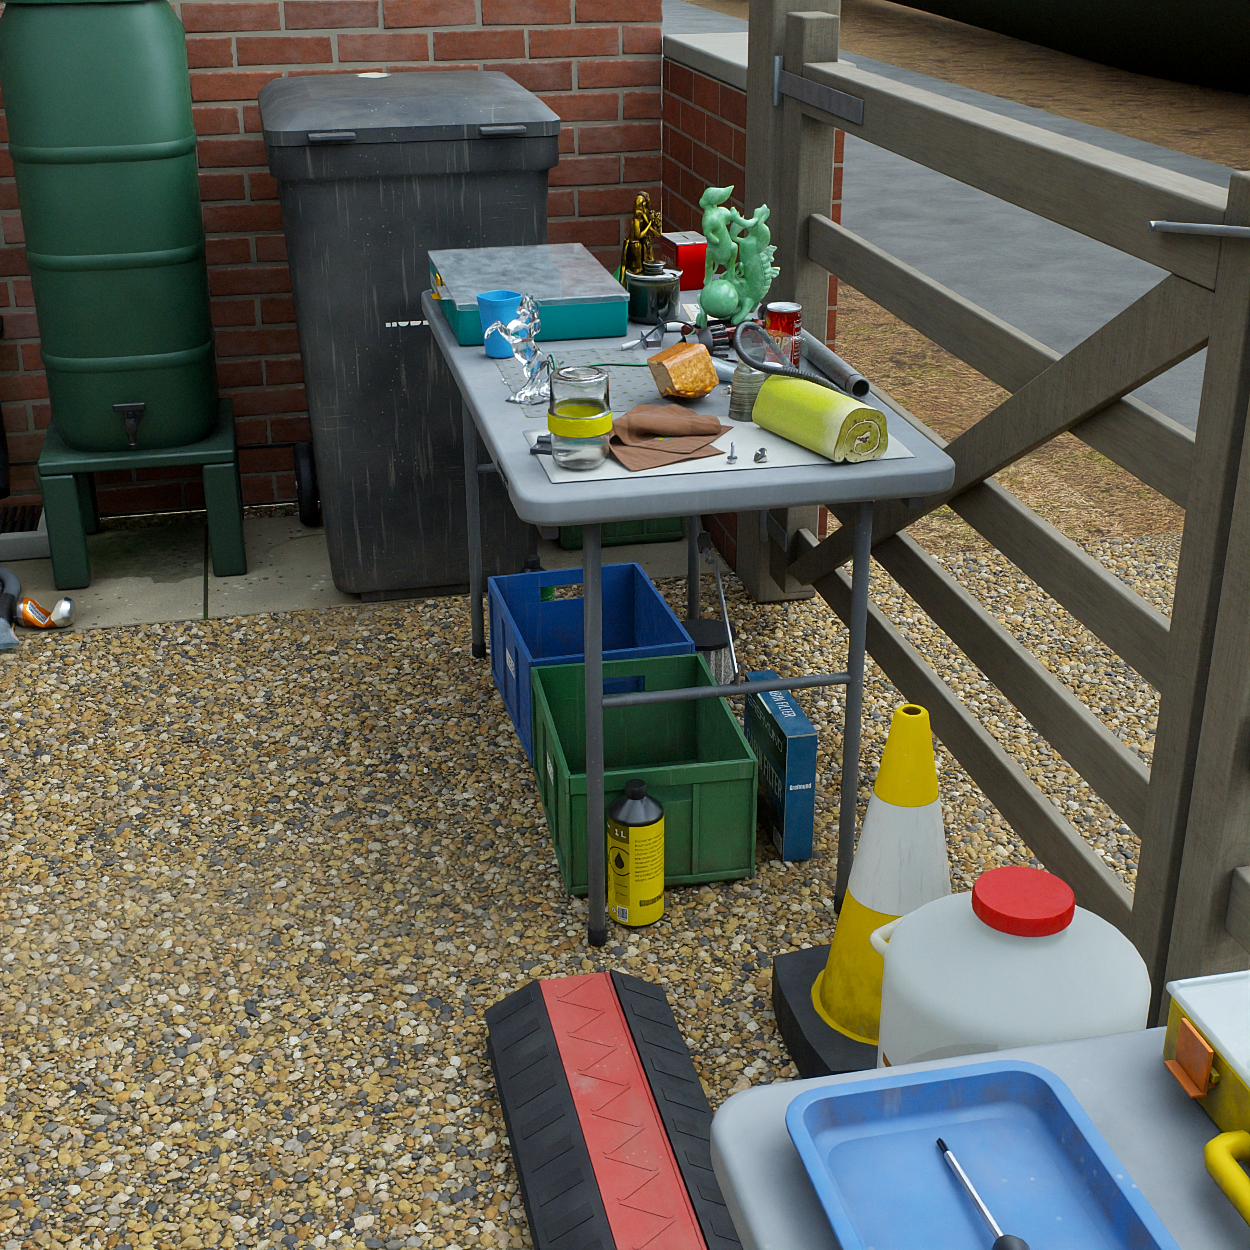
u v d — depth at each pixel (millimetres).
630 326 3014
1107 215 2103
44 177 3541
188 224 3673
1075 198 2180
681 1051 2267
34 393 4147
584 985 2347
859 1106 1104
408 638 3626
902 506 2889
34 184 3555
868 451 2327
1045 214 2266
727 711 2805
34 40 3430
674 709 3037
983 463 2546
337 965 2552
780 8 3265
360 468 3634
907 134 2707
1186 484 2026
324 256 3430
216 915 2676
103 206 3574
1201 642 1984
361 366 3541
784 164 3333
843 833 2600
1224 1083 1094
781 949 2581
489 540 3767
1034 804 2527
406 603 3775
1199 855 2027
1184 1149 1094
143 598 3817
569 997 2323
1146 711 3288
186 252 3677
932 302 2732
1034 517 2461
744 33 4123
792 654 3531
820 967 2410
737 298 2842
